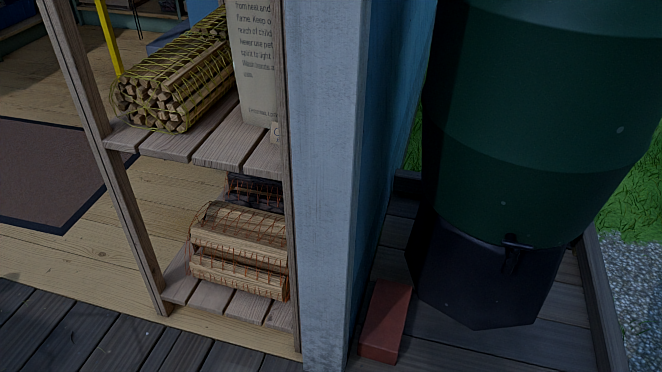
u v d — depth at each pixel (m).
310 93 0.611
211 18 1.080
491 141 0.840
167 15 2.726
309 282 0.874
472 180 0.923
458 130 0.885
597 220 2.012
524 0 0.684
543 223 0.928
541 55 0.708
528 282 1.110
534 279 1.106
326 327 0.956
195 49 0.918
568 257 1.407
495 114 0.807
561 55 0.695
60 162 1.750
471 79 0.814
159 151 0.823
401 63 1.186
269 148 0.832
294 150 0.680
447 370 1.110
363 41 0.569
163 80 0.823
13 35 2.594
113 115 2.043
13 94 2.195
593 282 1.212
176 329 1.189
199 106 0.868
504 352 1.149
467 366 1.119
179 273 1.209
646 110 0.756
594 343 1.129
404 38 1.108
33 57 2.545
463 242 1.091
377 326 1.132
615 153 0.804
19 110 2.072
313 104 0.621
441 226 1.116
